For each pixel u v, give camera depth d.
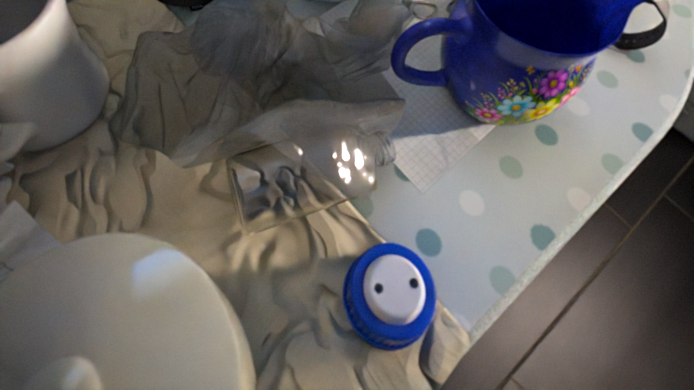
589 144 0.372
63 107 0.330
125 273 0.202
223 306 0.199
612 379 0.985
